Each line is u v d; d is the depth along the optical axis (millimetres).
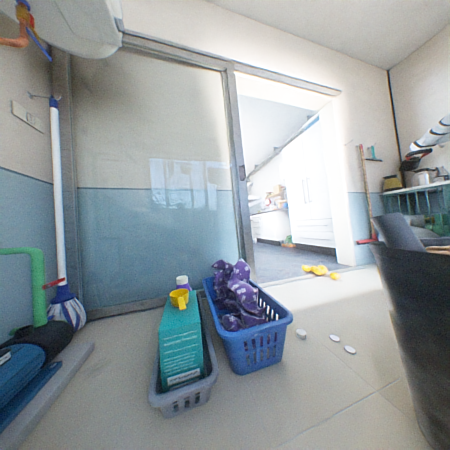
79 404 359
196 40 1010
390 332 530
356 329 553
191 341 358
